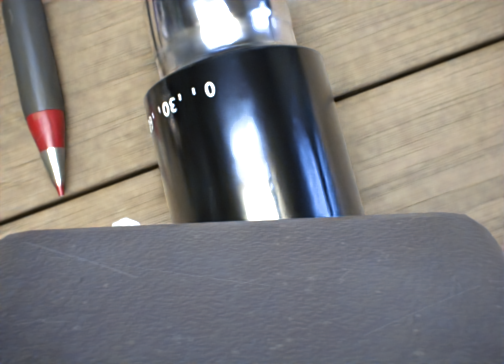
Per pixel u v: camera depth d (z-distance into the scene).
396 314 0.051
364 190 0.246
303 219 0.065
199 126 0.212
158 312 0.052
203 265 0.058
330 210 0.209
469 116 0.246
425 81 0.249
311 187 0.209
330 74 0.251
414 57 0.250
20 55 0.250
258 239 0.061
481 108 0.246
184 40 0.220
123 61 0.257
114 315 0.052
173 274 0.057
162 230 0.063
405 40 0.251
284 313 0.051
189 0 0.220
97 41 0.258
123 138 0.253
